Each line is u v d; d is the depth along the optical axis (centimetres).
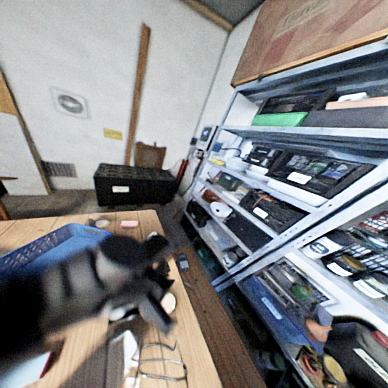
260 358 72.2
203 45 136.4
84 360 27.3
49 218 58.4
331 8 45.1
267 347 77.1
